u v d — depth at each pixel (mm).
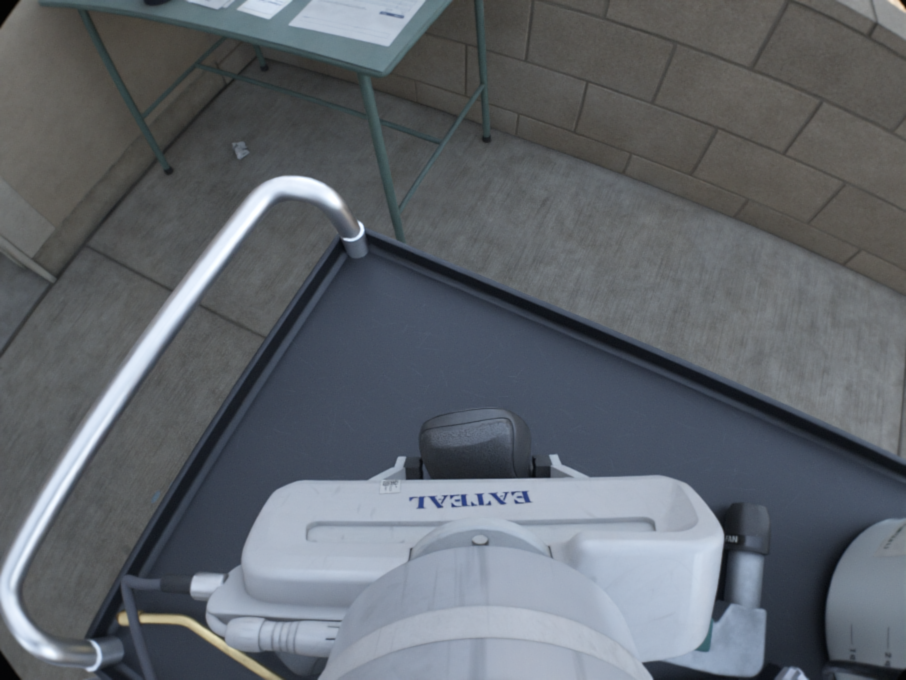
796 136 1208
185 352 1356
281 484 392
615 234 1510
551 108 1520
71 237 1471
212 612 160
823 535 370
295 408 418
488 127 1609
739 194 1464
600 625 112
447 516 198
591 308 1406
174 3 892
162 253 1494
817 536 370
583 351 438
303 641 149
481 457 243
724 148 1350
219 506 384
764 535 342
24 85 1107
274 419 414
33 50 1080
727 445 402
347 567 167
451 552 129
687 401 419
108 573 1112
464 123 1706
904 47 852
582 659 93
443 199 1568
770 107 1174
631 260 1472
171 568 364
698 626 165
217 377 1325
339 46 810
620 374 429
